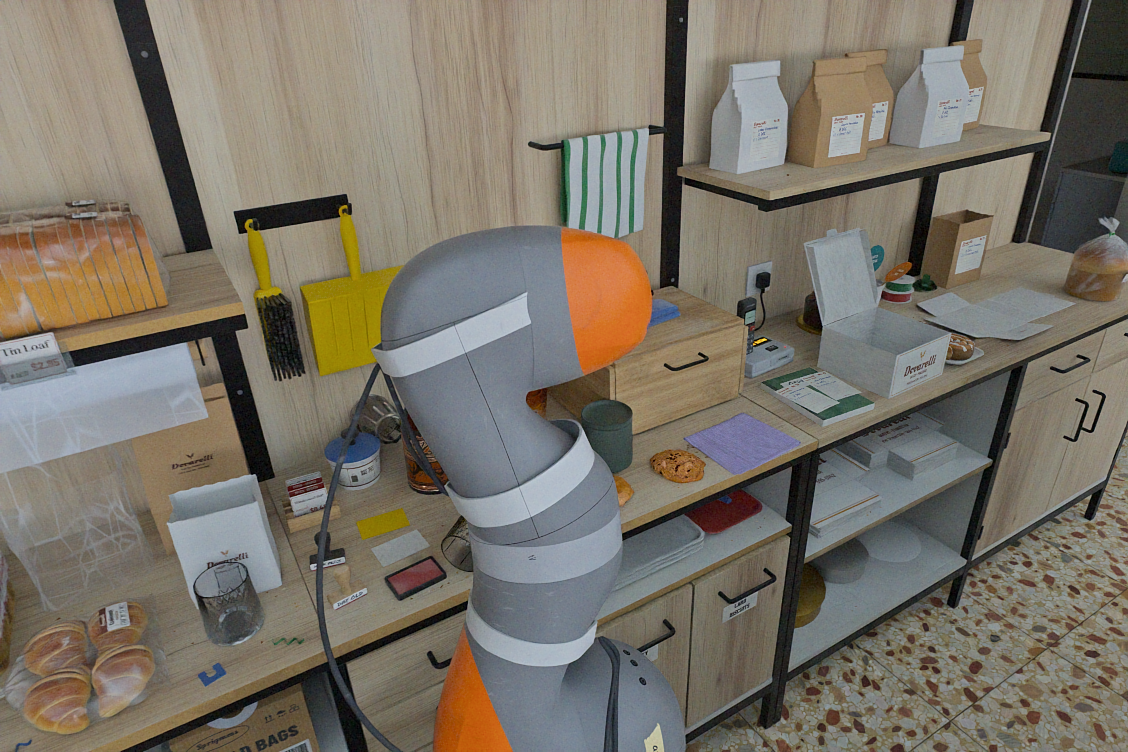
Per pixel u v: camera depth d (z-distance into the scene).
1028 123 2.344
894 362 1.597
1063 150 4.014
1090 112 3.854
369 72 1.274
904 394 1.654
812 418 1.567
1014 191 2.454
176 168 1.158
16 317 0.899
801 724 1.934
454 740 0.640
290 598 1.155
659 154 1.655
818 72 1.540
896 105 1.772
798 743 1.886
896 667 2.083
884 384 1.635
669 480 1.396
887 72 1.927
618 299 0.566
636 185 1.575
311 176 1.291
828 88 1.560
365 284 1.350
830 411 1.569
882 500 1.875
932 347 1.658
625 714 0.655
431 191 1.414
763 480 1.658
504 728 0.620
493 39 1.362
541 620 0.606
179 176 1.164
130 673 0.981
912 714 1.949
